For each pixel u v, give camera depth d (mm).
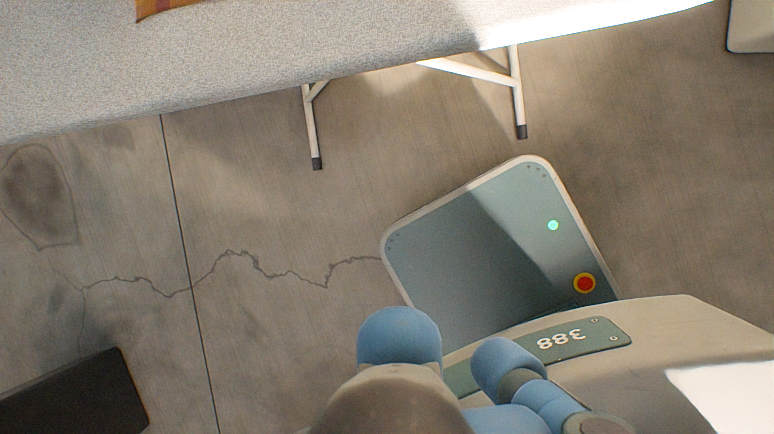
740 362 159
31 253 1385
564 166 1043
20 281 1407
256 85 260
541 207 826
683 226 1007
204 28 256
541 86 1032
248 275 1241
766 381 158
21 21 280
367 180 1142
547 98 1033
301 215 1189
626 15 220
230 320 1270
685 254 1013
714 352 162
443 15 229
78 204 1328
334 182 1160
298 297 1219
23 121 289
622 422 99
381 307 1175
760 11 822
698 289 1016
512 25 225
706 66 960
